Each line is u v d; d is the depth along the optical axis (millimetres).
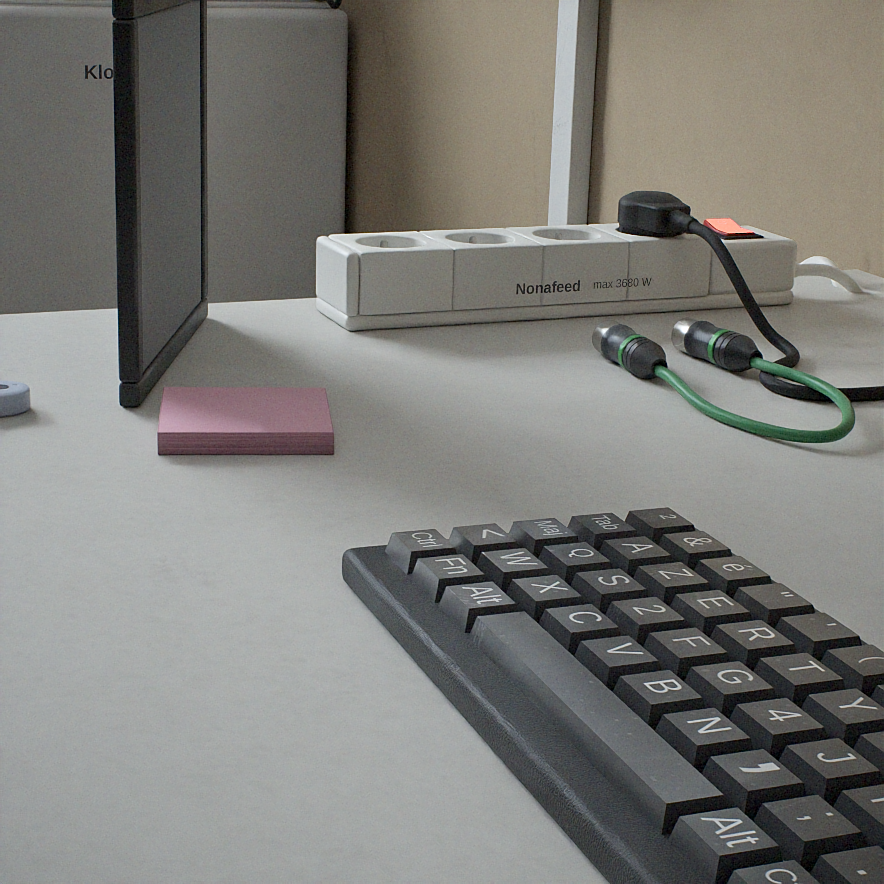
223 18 2082
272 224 2172
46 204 2063
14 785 497
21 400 842
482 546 633
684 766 475
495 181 1831
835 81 1286
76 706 547
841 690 524
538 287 1062
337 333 1022
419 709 552
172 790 498
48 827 476
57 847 466
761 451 827
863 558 694
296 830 479
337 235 1063
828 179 1303
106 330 1011
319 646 596
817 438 831
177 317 961
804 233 1336
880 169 1246
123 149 826
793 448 833
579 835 468
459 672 548
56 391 886
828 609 643
